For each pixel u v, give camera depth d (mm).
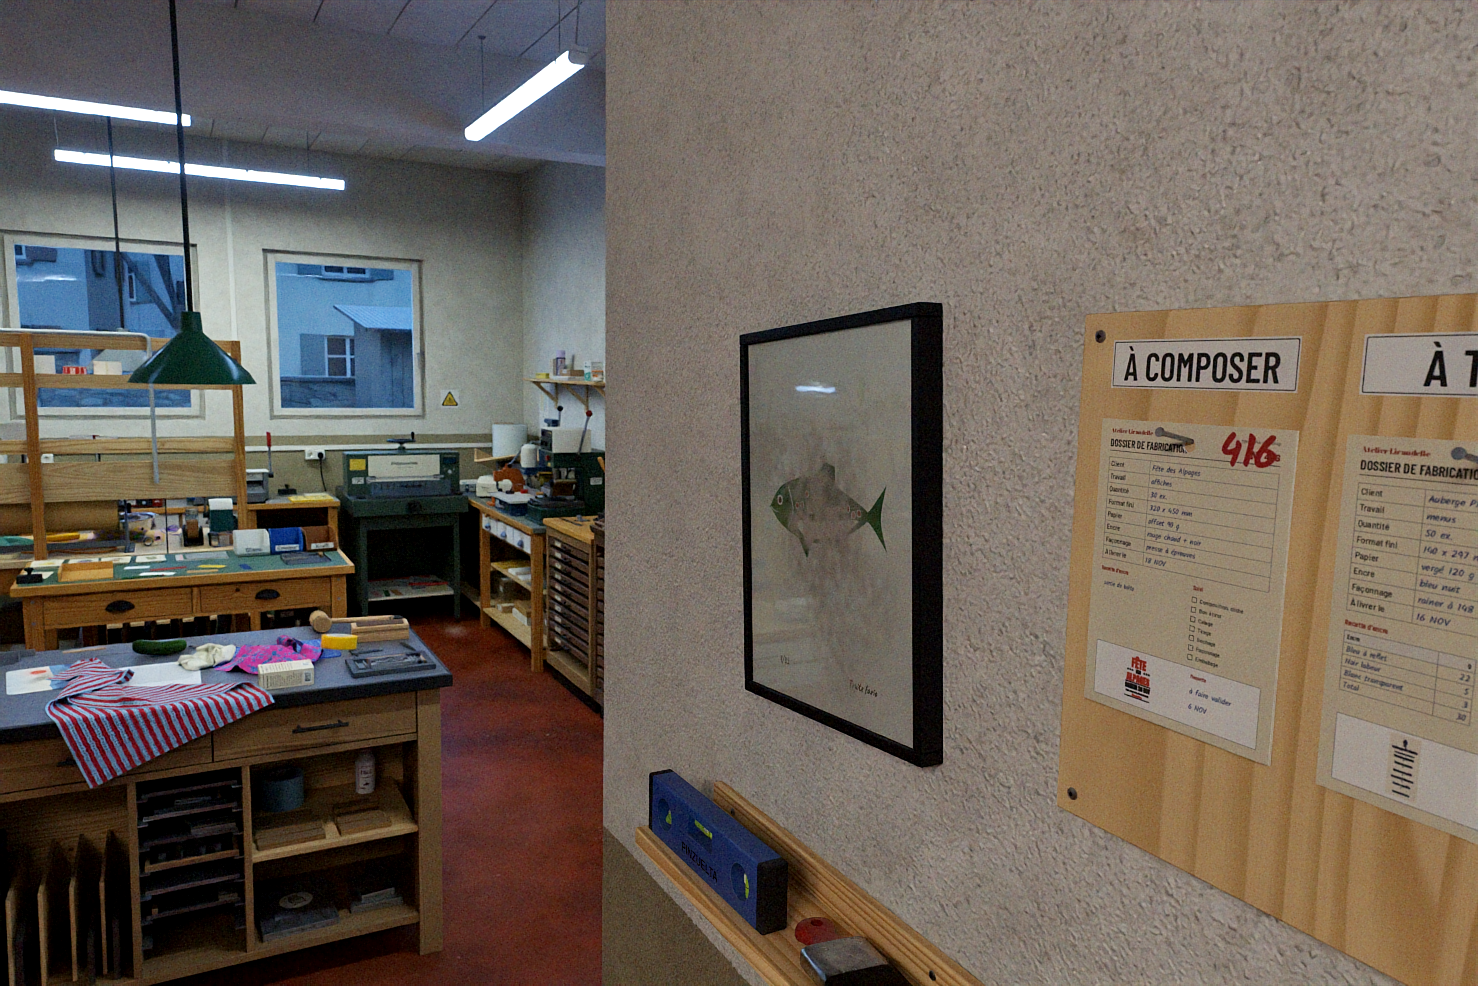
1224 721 486
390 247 7794
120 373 5058
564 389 7503
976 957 671
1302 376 448
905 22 694
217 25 4505
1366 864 434
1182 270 514
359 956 3292
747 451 872
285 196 7431
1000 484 632
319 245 7569
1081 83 565
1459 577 398
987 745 652
